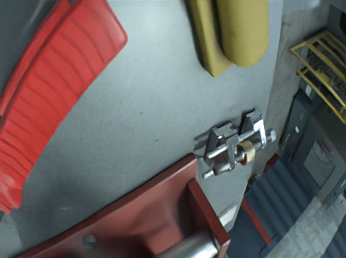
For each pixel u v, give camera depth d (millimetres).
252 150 259
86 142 163
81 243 221
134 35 137
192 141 246
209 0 132
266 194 3138
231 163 248
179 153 245
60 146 149
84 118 150
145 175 233
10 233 153
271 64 250
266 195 3116
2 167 55
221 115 249
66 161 160
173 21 147
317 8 1825
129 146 195
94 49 58
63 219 196
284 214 2855
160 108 190
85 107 145
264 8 125
